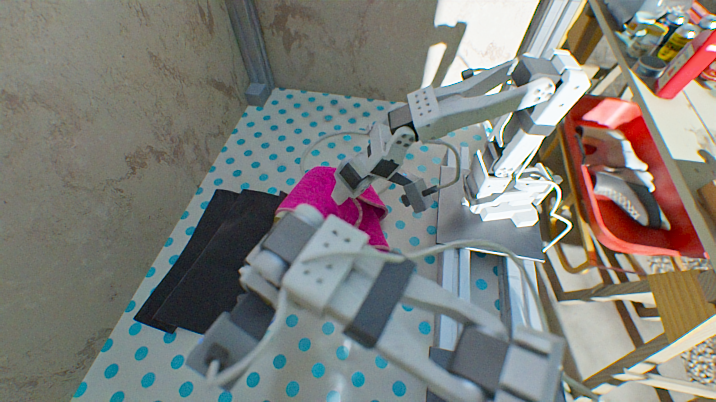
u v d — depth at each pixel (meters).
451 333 0.407
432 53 0.621
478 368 0.171
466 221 0.495
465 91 0.324
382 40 0.619
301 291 0.173
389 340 0.175
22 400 0.342
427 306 0.197
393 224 0.545
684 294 0.800
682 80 0.968
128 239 0.449
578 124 1.657
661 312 0.855
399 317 0.457
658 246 1.254
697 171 0.855
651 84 1.074
